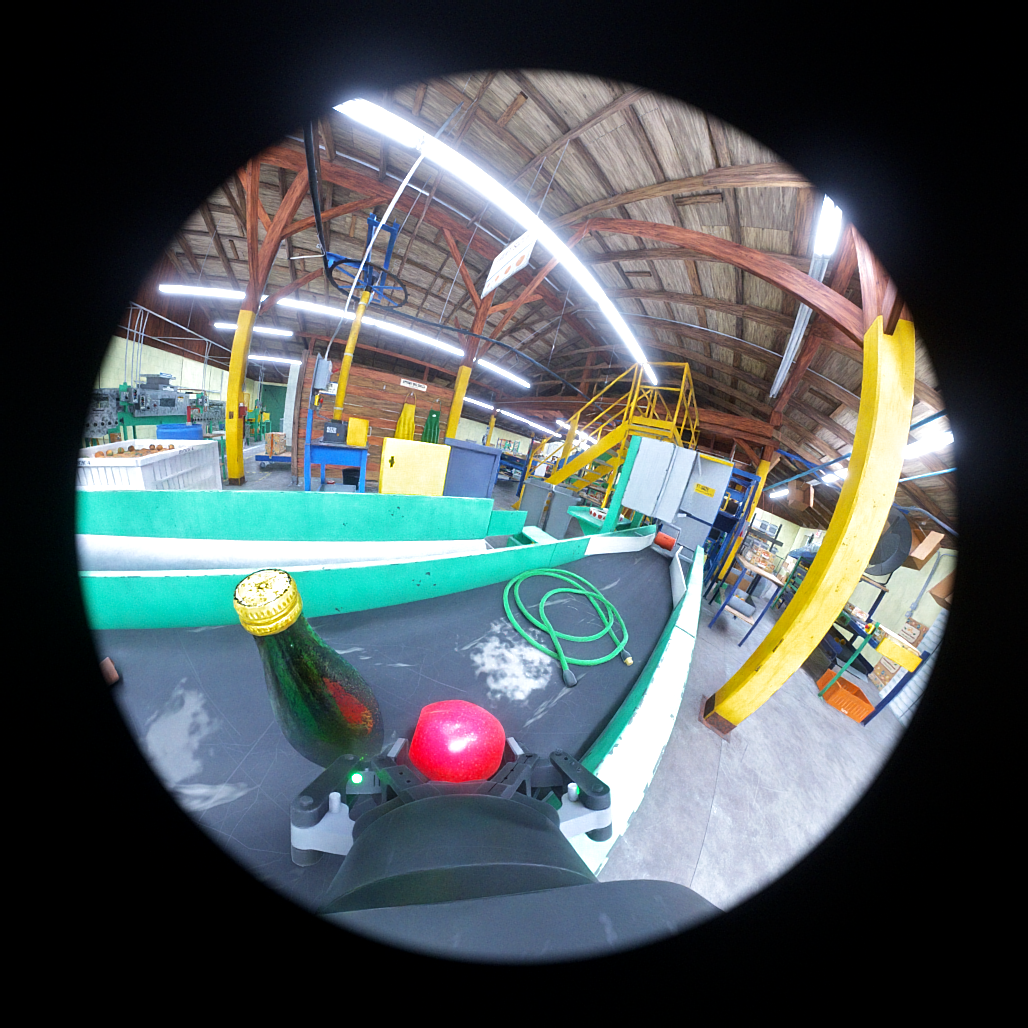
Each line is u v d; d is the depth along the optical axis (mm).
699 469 648
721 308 1462
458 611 311
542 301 4013
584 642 305
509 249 977
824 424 1364
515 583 425
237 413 1401
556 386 8421
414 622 263
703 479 1679
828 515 2717
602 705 200
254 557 278
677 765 520
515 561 428
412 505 531
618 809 65
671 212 758
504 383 8418
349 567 223
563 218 1407
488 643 268
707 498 1657
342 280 2570
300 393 1938
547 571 500
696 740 625
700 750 566
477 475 1880
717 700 752
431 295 3659
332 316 3513
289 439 3805
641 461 635
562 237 1847
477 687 201
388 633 231
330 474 2679
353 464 1702
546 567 517
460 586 358
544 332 5088
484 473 1896
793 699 687
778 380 1399
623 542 715
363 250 1967
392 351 5703
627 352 4814
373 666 182
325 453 1492
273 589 52
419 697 170
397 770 58
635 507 656
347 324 3986
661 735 118
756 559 1570
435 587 324
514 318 4646
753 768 376
